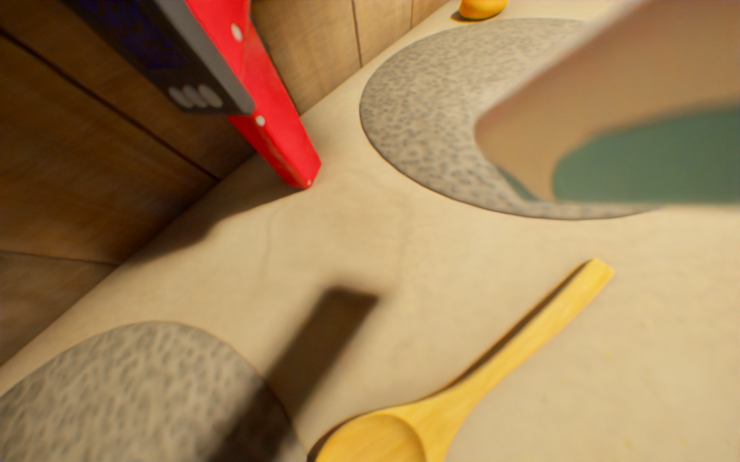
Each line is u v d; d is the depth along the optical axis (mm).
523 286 113
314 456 95
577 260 114
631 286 104
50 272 146
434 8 314
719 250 104
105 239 161
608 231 118
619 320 98
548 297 108
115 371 128
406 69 237
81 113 118
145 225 178
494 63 212
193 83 79
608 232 118
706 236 108
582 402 88
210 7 66
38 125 109
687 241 109
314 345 118
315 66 218
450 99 196
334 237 150
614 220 121
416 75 227
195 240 174
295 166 149
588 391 89
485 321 109
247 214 177
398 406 90
